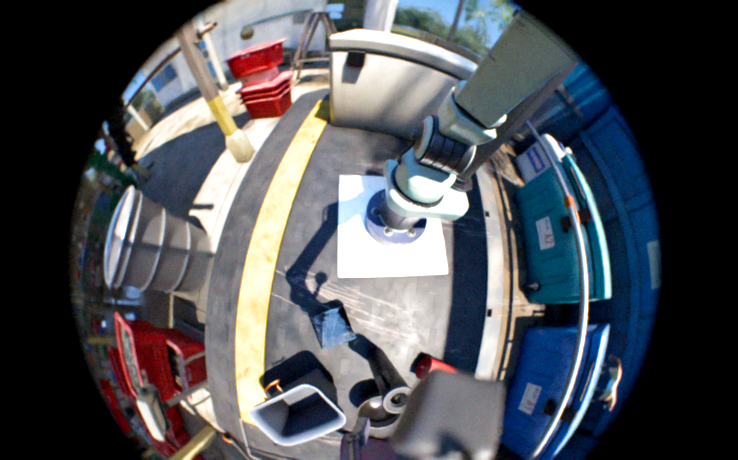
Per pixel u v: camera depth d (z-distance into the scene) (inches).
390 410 7.68
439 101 14.37
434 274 18.29
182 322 32.27
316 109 22.02
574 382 5.70
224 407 12.44
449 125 5.14
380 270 17.55
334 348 15.93
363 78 12.99
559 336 11.54
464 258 19.55
